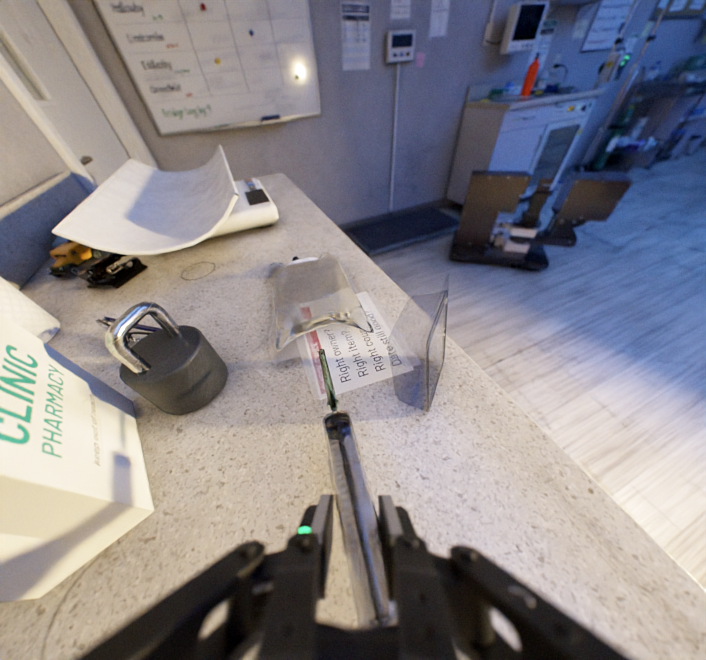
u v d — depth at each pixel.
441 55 1.900
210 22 1.362
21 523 0.133
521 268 1.890
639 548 0.156
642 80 2.823
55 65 1.004
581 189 1.509
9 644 0.147
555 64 2.286
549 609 0.063
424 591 0.063
